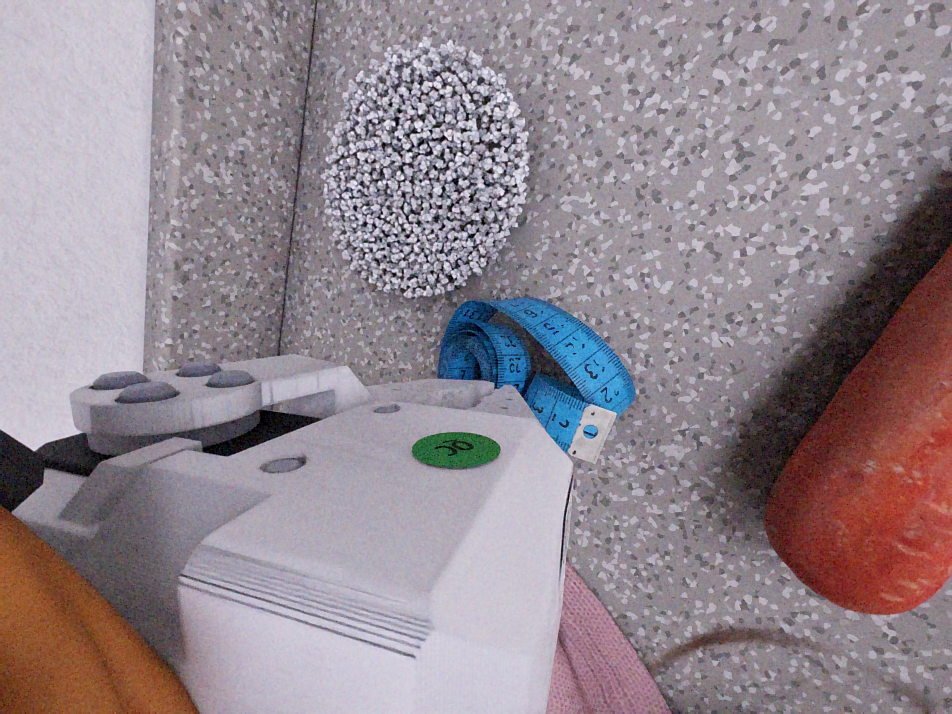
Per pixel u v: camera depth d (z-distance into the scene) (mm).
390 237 183
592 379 131
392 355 204
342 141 190
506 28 164
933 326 101
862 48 122
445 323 190
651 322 154
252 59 180
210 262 188
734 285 141
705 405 149
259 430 62
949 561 97
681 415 153
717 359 146
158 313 180
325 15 199
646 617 166
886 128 122
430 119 165
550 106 160
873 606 104
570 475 55
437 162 169
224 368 69
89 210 162
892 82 120
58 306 162
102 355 179
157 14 159
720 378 146
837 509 105
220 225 188
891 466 99
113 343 182
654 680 168
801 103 129
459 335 167
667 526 159
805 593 143
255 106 187
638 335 156
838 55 124
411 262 182
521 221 170
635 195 151
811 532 109
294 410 82
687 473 154
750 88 134
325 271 217
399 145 177
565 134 159
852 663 139
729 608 153
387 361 206
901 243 123
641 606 167
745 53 133
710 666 158
